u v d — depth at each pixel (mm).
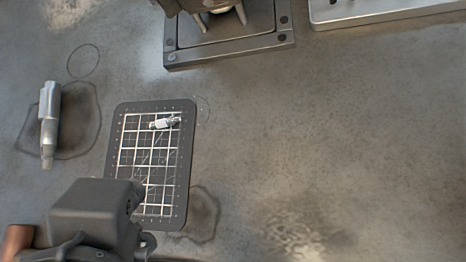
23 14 572
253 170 373
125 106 446
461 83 336
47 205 441
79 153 450
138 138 425
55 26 539
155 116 428
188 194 386
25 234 412
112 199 147
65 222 136
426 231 308
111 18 508
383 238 316
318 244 331
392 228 317
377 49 372
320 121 367
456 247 298
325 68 384
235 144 388
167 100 429
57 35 532
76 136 460
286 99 386
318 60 389
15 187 465
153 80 450
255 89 402
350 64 376
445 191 313
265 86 399
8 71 540
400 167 330
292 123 376
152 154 412
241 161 380
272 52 410
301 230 339
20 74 530
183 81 435
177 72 442
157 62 457
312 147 361
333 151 354
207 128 405
